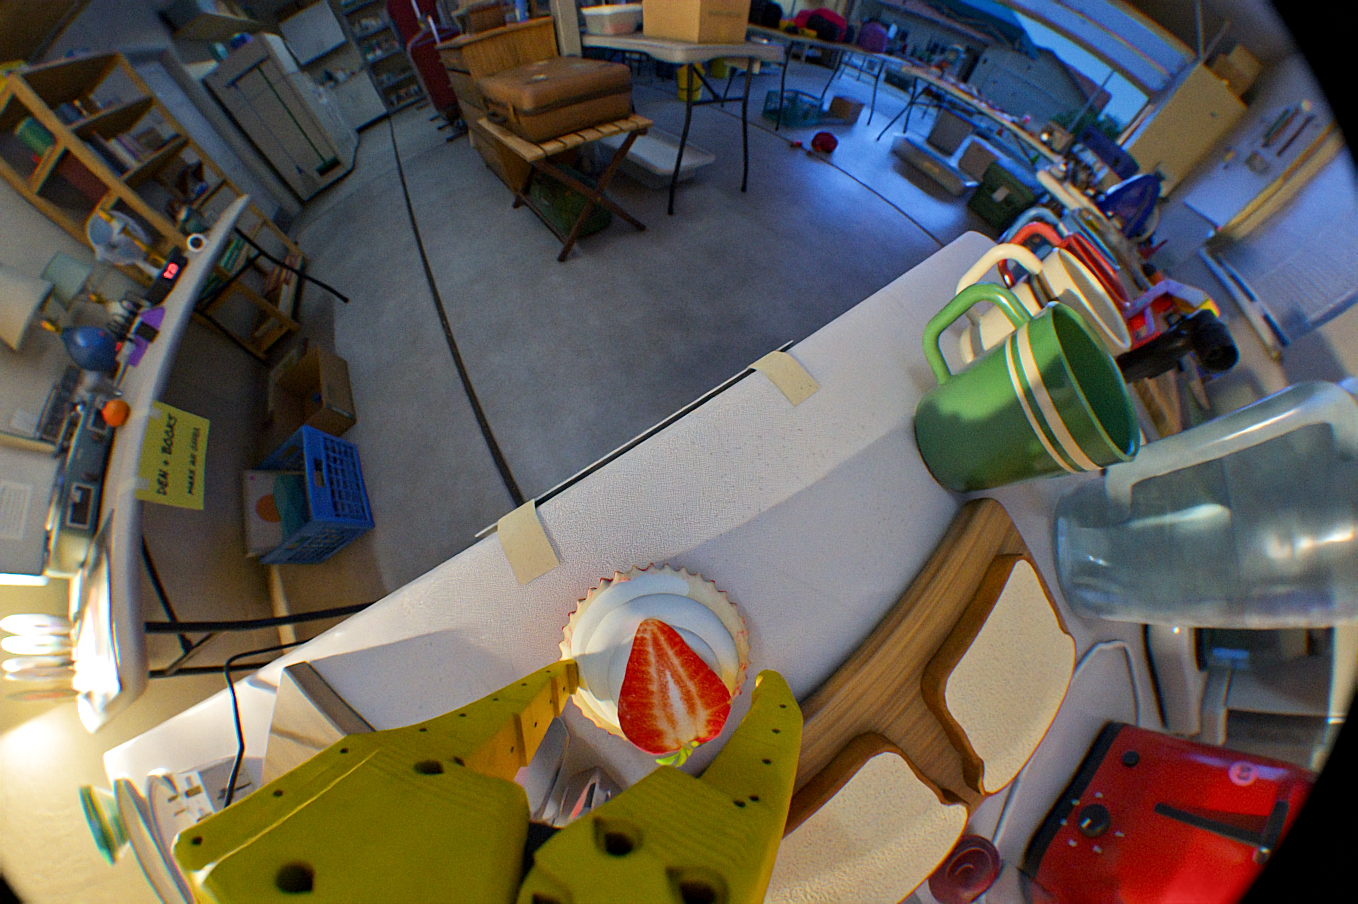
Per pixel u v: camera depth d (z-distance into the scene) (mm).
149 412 240
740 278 1151
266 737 90
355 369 1107
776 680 64
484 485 902
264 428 1026
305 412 1045
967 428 109
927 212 1401
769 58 722
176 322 325
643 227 1267
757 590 128
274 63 877
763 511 140
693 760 100
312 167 1839
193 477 307
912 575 122
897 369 164
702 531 139
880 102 2542
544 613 129
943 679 78
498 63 814
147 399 242
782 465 148
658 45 654
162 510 463
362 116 2800
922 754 74
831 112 1940
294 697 92
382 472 931
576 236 1152
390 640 123
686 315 1089
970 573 103
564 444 937
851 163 1602
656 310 1103
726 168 1506
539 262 1239
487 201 1490
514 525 144
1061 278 80
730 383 181
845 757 78
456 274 1259
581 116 742
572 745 105
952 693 75
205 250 436
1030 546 115
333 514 709
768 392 162
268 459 709
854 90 2690
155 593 338
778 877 53
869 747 75
